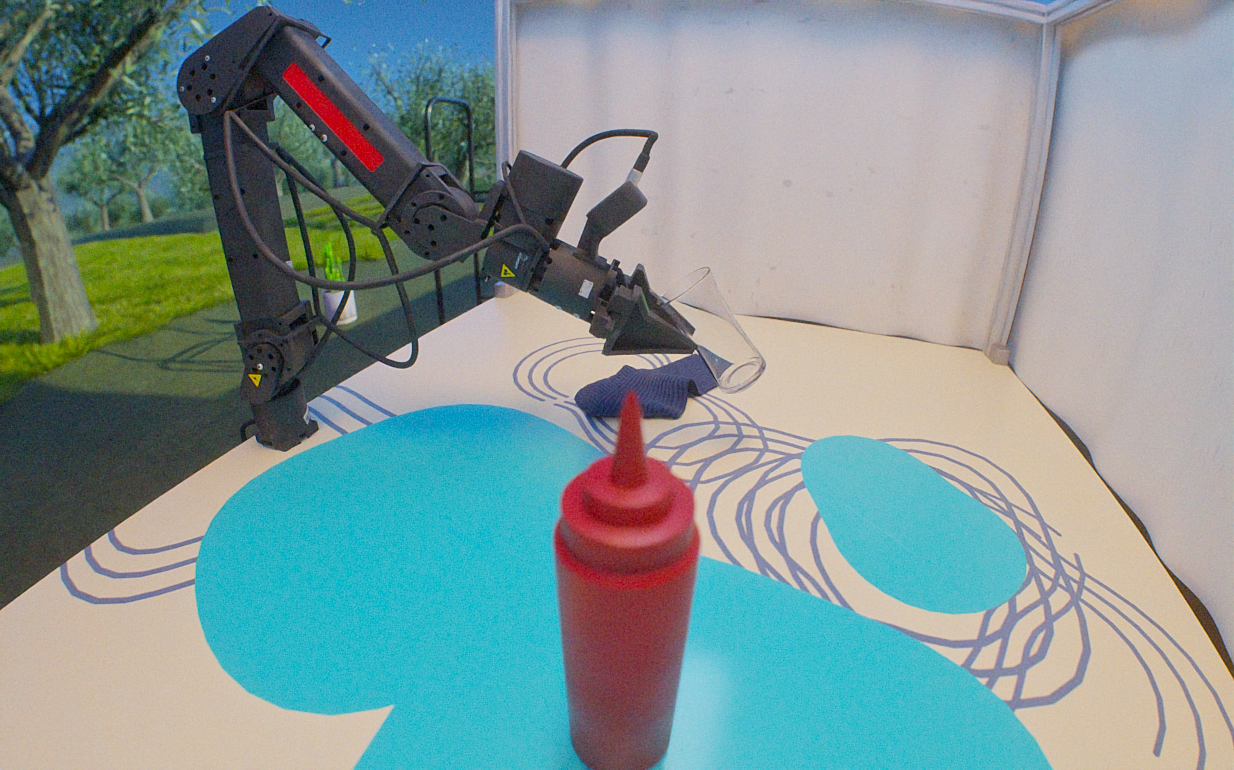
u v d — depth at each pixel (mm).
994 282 776
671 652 190
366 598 332
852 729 251
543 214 423
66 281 2523
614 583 166
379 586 343
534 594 349
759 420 583
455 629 316
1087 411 532
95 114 3300
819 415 596
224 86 332
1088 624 292
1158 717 211
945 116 701
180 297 3533
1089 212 530
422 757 233
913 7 640
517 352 750
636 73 823
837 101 750
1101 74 473
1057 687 252
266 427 481
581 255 446
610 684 190
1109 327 497
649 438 544
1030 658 276
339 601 326
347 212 392
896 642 305
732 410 604
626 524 167
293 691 256
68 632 247
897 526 413
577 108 881
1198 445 321
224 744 214
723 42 761
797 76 750
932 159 736
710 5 740
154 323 2921
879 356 774
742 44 751
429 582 352
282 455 485
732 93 792
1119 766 192
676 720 263
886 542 396
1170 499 349
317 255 4616
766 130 797
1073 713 232
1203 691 215
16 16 1908
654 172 894
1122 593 312
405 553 377
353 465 479
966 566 364
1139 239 437
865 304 860
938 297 815
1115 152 465
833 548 392
